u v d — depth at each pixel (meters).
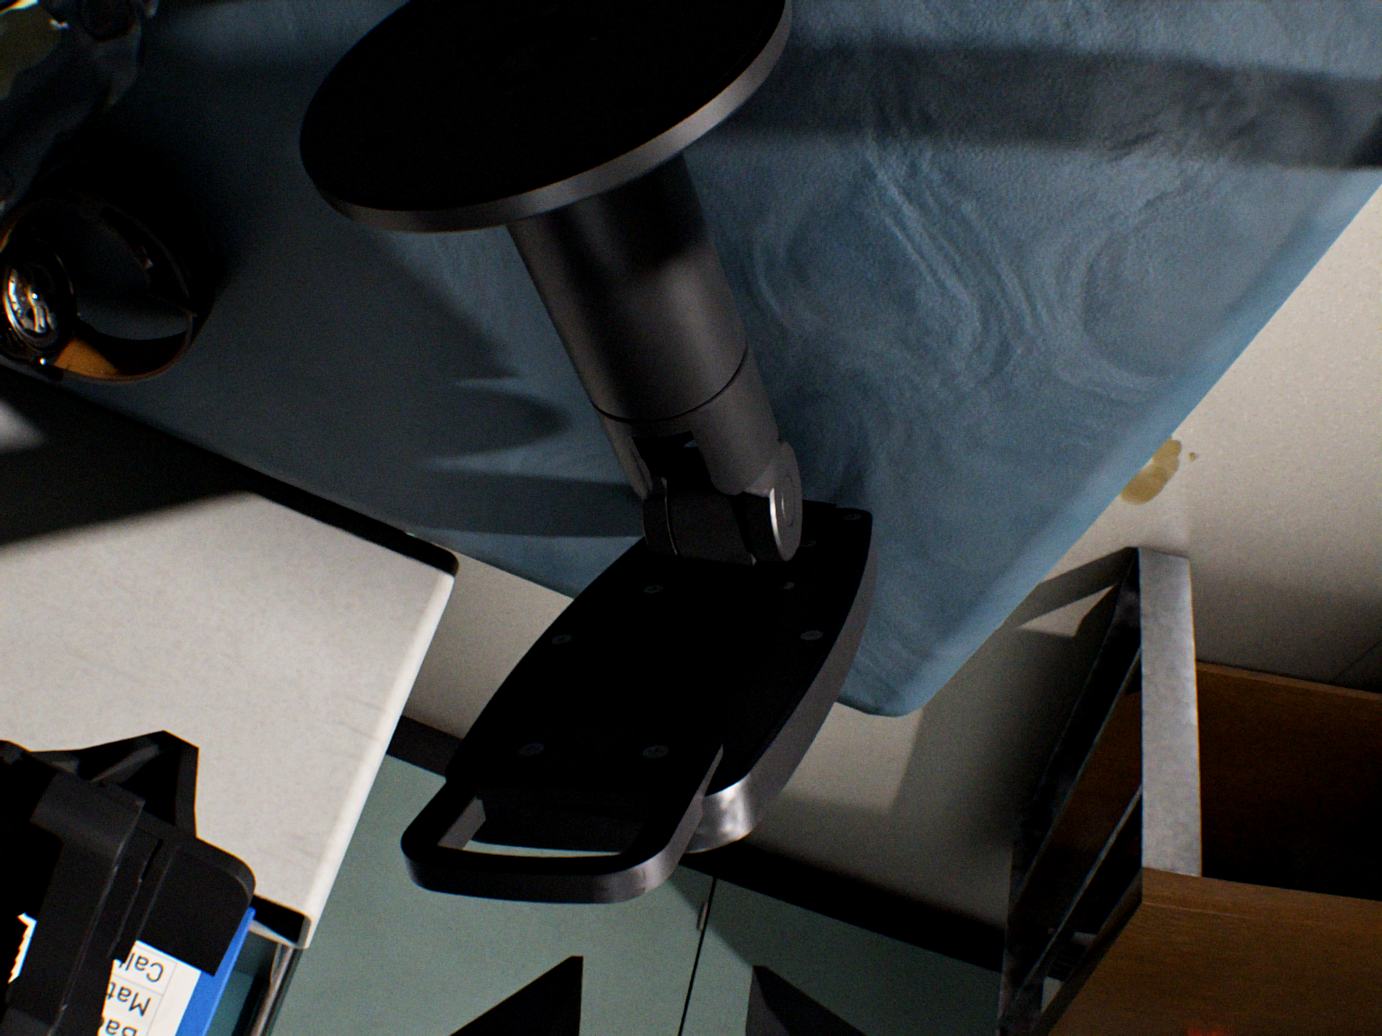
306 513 0.499
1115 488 0.389
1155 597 1.354
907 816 1.893
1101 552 1.431
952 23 0.289
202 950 0.250
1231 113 0.288
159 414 0.445
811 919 1.931
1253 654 1.499
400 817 1.803
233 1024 1.355
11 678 0.416
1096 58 0.287
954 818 1.874
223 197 0.369
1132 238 0.320
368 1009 1.625
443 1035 1.639
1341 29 0.265
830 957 1.903
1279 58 0.275
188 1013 0.397
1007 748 1.727
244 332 0.408
